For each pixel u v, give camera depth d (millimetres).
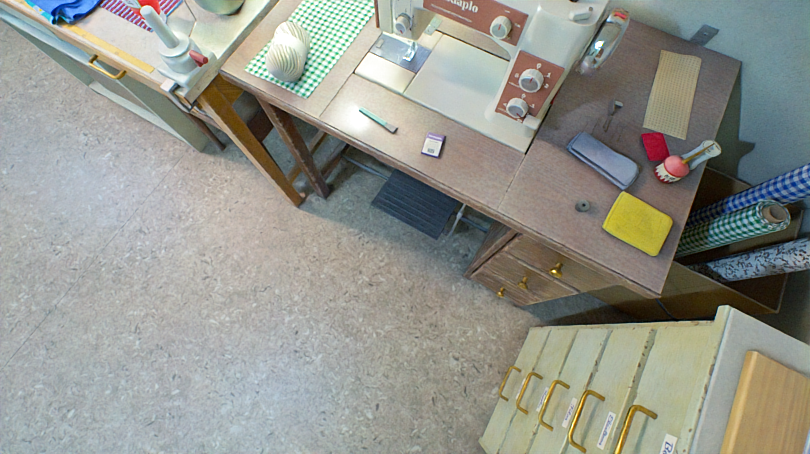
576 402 708
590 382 710
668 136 655
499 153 651
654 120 662
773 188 761
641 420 524
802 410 412
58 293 1349
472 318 1290
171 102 1213
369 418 1195
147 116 1519
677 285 922
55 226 1434
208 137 1419
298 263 1367
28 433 1202
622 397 588
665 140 652
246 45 741
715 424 421
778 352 444
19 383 1251
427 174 640
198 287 1345
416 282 1335
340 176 1479
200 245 1397
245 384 1236
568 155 646
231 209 1442
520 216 612
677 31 722
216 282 1350
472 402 1204
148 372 1254
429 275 1342
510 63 547
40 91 1645
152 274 1364
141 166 1512
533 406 877
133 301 1334
